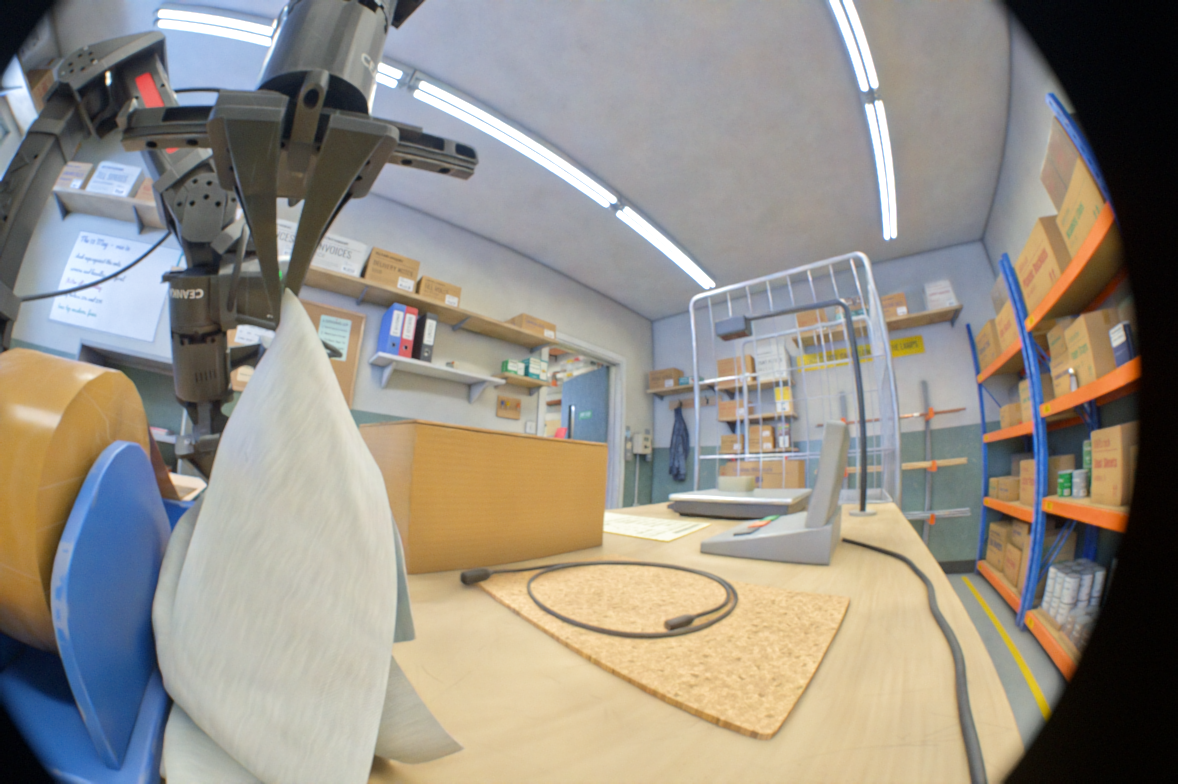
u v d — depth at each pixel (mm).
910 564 203
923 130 840
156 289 1286
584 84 1373
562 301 3323
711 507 713
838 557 305
